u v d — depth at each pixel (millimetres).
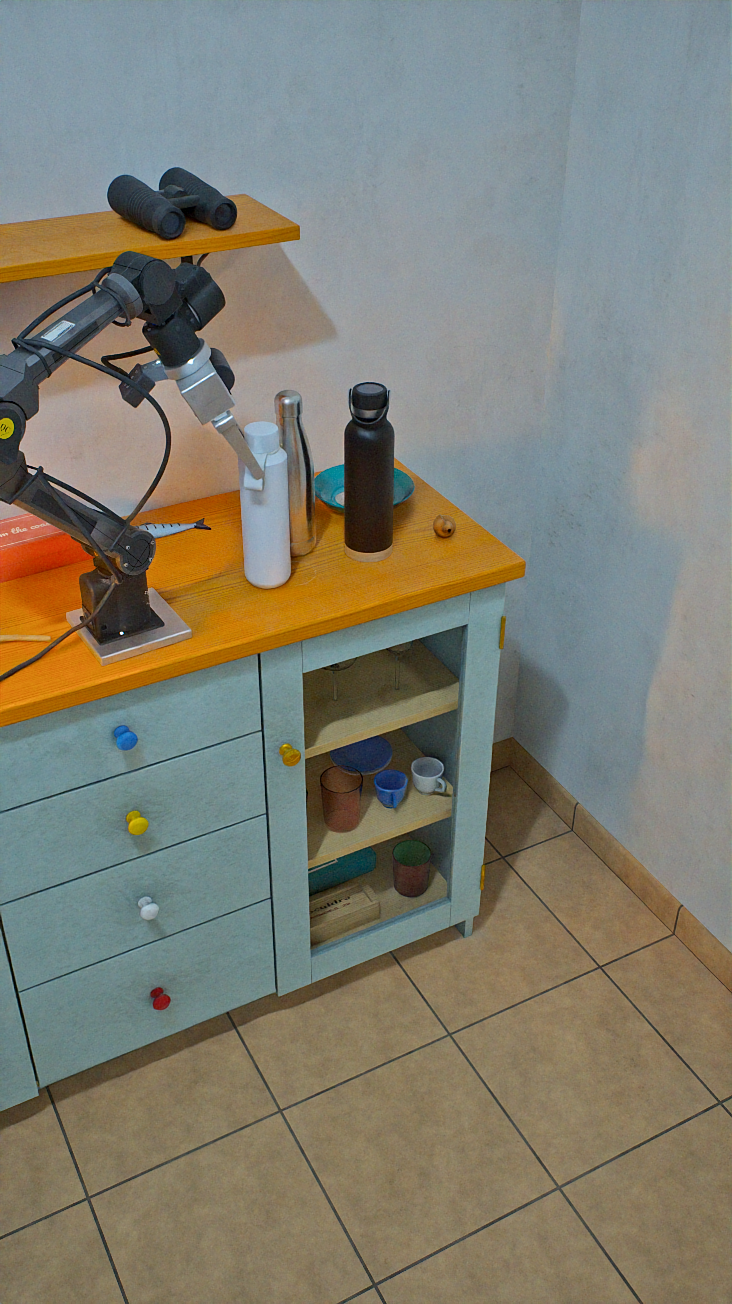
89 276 1784
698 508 2003
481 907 2437
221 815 1868
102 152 1705
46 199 1702
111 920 1870
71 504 1515
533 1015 2221
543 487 2388
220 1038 2176
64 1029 1942
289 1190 1939
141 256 1488
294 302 1960
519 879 2501
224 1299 1799
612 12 1880
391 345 2087
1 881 1730
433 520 1979
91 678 1617
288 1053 2151
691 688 2144
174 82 1704
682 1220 1902
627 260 1997
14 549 1794
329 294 1982
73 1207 1915
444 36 1856
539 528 2439
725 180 1766
